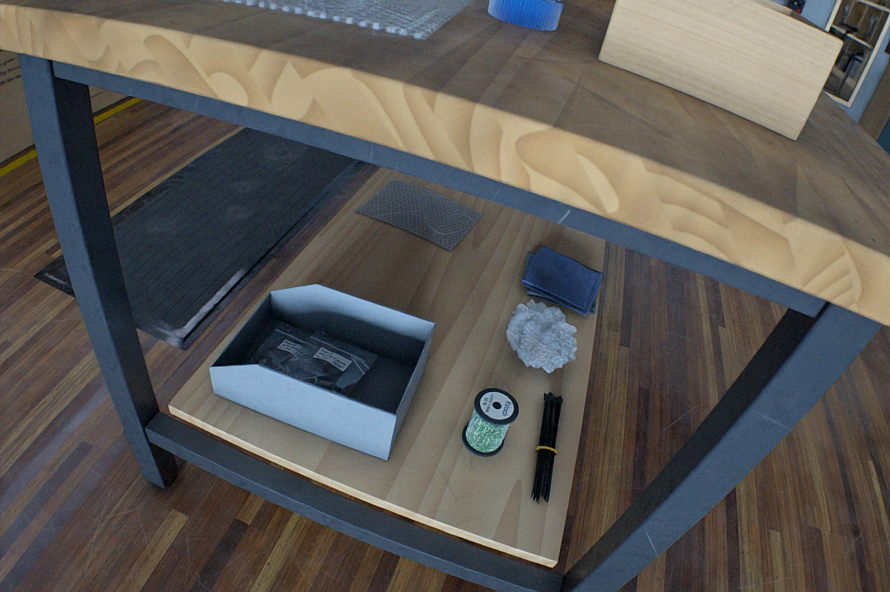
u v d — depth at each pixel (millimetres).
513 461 848
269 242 1520
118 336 663
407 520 975
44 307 1172
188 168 1751
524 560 949
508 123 274
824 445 1290
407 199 1389
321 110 302
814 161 342
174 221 1514
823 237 252
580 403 968
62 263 1292
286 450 789
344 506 760
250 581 827
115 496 879
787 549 1027
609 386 1336
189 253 1421
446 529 752
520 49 382
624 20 381
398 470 800
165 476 893
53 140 471
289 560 871
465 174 372
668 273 1790
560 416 937
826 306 338
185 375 1124
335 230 1233
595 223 363
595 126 284
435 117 284
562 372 1020
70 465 899
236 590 809
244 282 1382
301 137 393
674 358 1461
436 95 278
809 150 361
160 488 916
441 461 826
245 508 927
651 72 394
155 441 798
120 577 772
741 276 349
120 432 981
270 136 2007
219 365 823
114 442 961
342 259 1158
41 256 1300
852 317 331
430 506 763
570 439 901
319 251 1165
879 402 1469
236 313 1294
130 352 700
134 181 1641
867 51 3469
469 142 287
